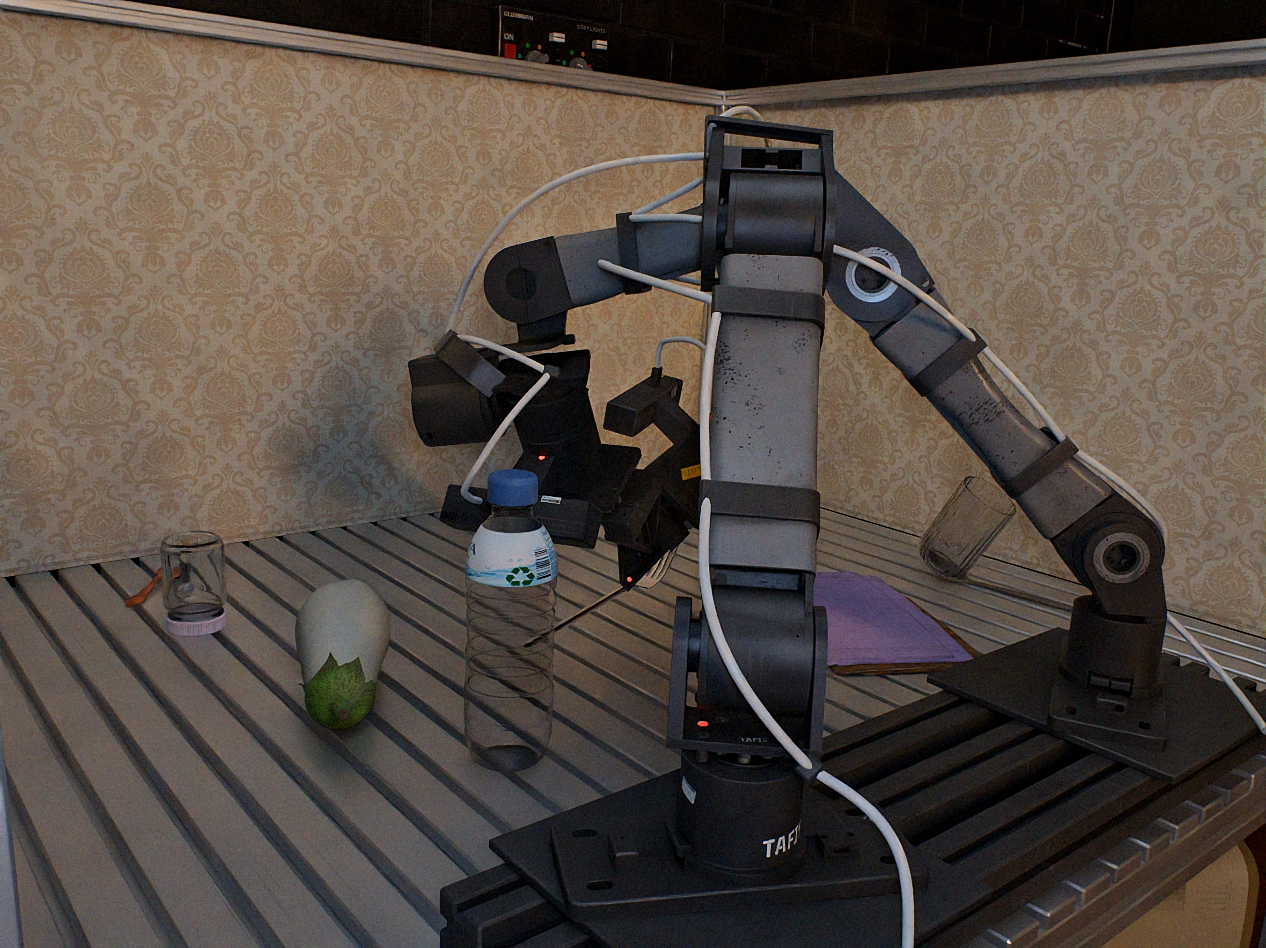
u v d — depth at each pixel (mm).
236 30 1106
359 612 852
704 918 524
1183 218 1083
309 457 1272
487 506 795
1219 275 1062
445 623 1017
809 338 610
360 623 843
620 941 505
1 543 1084
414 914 592
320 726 810
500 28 1466
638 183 1493
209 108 1123
